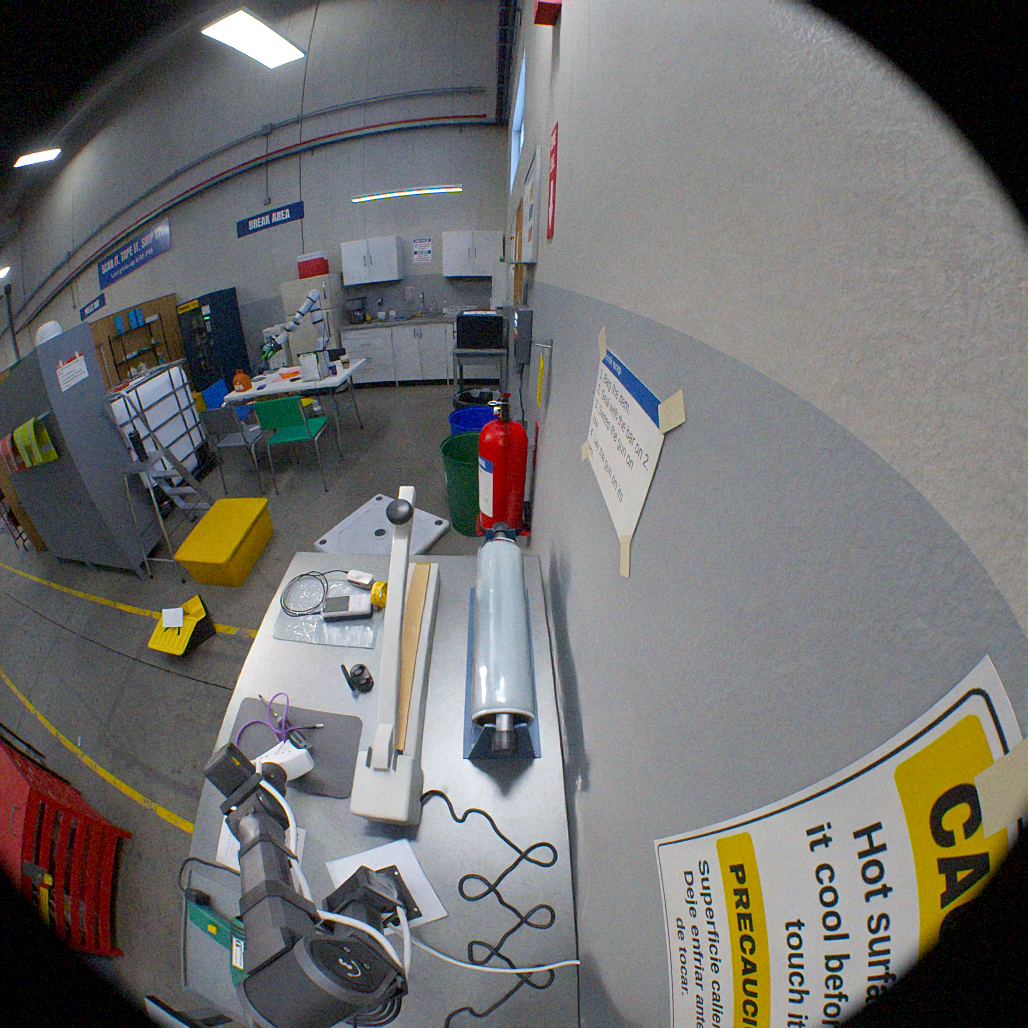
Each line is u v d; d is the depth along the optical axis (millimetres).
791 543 126
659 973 107
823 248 77
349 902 227
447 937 299
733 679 159
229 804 263
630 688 304
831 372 94
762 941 56
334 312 3846
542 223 779
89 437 1232
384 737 455
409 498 654
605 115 237
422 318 4373
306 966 71
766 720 126
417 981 224
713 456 190
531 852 424
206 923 185
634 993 114
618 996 130
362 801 393
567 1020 160
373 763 428
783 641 125
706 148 118
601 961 200
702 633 197
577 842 403
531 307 1113
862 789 58
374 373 4440
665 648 245
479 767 544
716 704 170
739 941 69
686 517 224
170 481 2391
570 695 546
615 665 351
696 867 137
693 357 201
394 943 279
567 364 592
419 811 456
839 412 94
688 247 178
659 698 244
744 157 94
